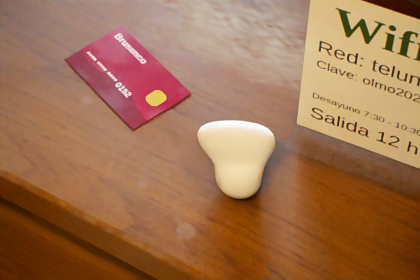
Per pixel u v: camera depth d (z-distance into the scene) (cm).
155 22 95.8
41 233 100.4
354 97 84.6
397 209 85.8
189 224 84.8
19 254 105.7
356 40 80.3
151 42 94.6
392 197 86.4
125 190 86.4
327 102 86.3
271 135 84.1
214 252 83.5
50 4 96.8
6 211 100.9
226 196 86.2
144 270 85.9
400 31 78.0
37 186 86.5
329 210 85.7
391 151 87.3
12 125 89.6
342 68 82.9
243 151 83.8
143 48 94.1
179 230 84.5
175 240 84.0
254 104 91.2
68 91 91.6
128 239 84.2
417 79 80.6
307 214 85.5
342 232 84.6
